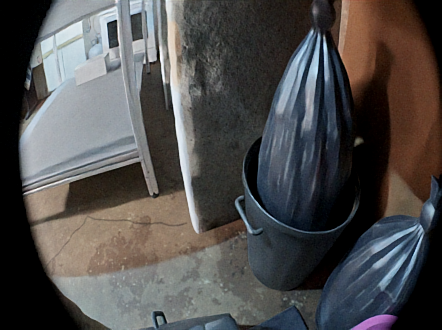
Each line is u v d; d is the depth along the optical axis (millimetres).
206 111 511
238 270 614
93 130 787
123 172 939
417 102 318
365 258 316
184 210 795
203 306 515
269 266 481
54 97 1241
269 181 410
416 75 307
